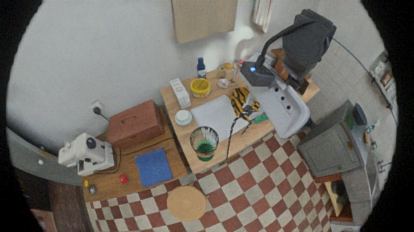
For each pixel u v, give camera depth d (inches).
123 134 21.44
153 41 18.04
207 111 22.81
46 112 11.07
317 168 34.84
